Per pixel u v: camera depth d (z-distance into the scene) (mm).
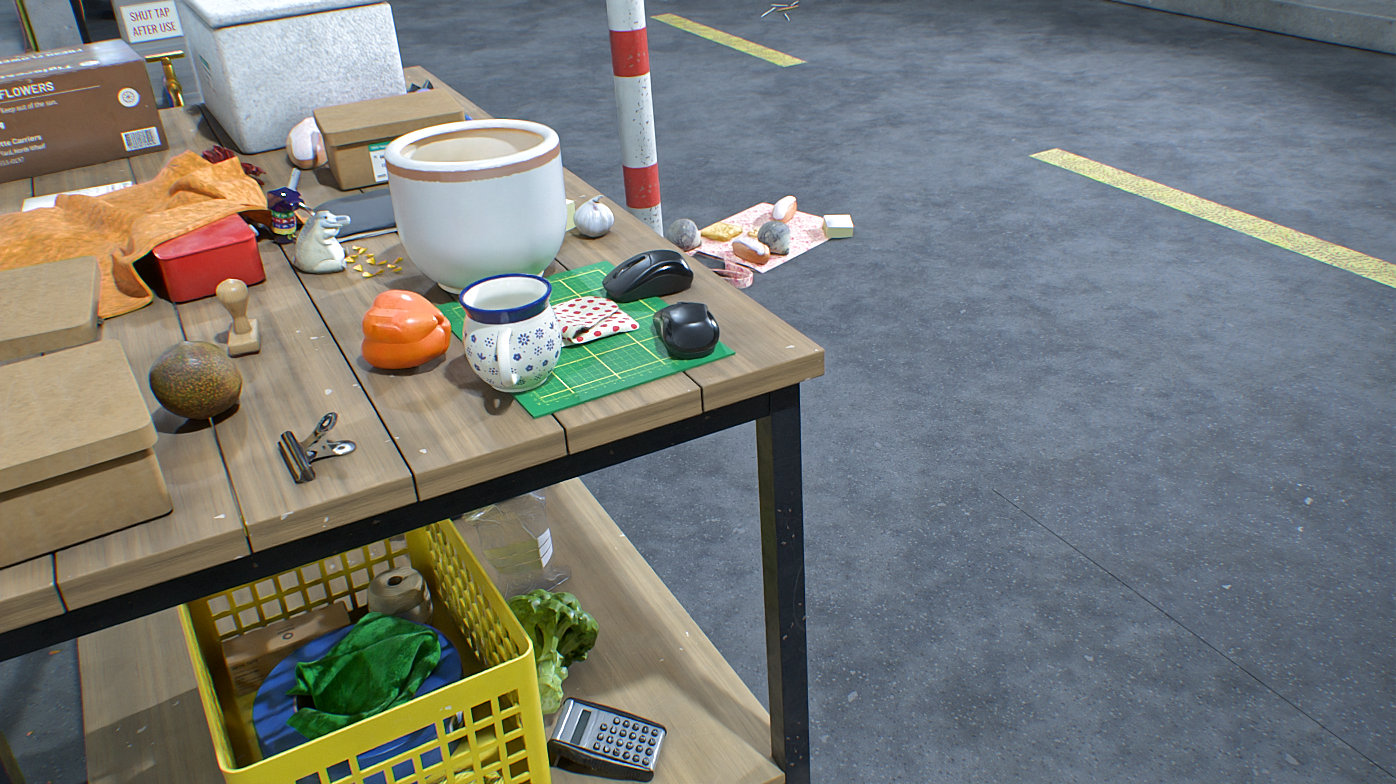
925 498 2302
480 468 1064
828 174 3998
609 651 1681
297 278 1449
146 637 1782
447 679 1526
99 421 970
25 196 1801
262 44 1855
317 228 1440
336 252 1459
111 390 1017
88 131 1901
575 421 1098
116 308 1391
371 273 1447
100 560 955
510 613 1394
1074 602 2008
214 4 1879
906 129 4369
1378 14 4776
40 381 1041
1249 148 3924
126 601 987
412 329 1169
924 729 1780
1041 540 2163
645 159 3027
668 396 1128
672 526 2276
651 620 1733
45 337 1137
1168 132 4124
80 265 1281
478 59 5808
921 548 2164
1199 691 1811
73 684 2000
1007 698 1824
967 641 1941
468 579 1558
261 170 1759
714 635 1993
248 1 1883
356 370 1220
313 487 1029
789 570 1323
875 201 3743
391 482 1031
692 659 1655
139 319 1370
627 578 1824
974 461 2404
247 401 1176
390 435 1107
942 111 4533
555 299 1337
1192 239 3306
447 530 1589
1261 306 2921
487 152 1427
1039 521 2212
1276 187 3603
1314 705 1771
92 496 964
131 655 1748
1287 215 3408
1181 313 2917
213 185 1582
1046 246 3335
